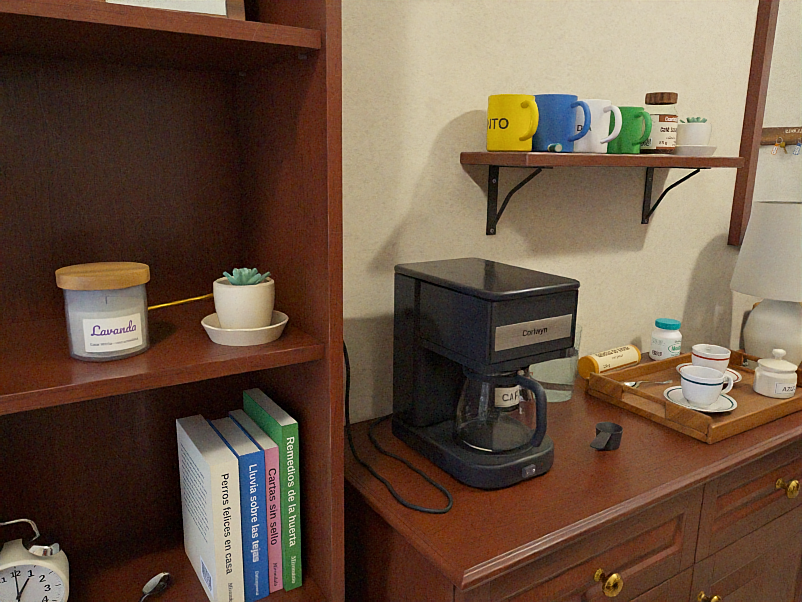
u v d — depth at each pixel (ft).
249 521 2.490
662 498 2.892
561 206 4.200
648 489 2.906
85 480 2.841
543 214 4.123
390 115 3.362
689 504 3.151
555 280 2.857
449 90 3.536
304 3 2.203
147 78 2.662
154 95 2.690
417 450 3.183
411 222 3.568
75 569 2.753
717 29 4.744
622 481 2.974
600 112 3.757
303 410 2.608
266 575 2.581
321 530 2.583
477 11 3.536
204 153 2.849
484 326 2.643
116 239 2.718
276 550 2.600
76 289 2.030
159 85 2.693
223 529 2.420
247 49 2.162
